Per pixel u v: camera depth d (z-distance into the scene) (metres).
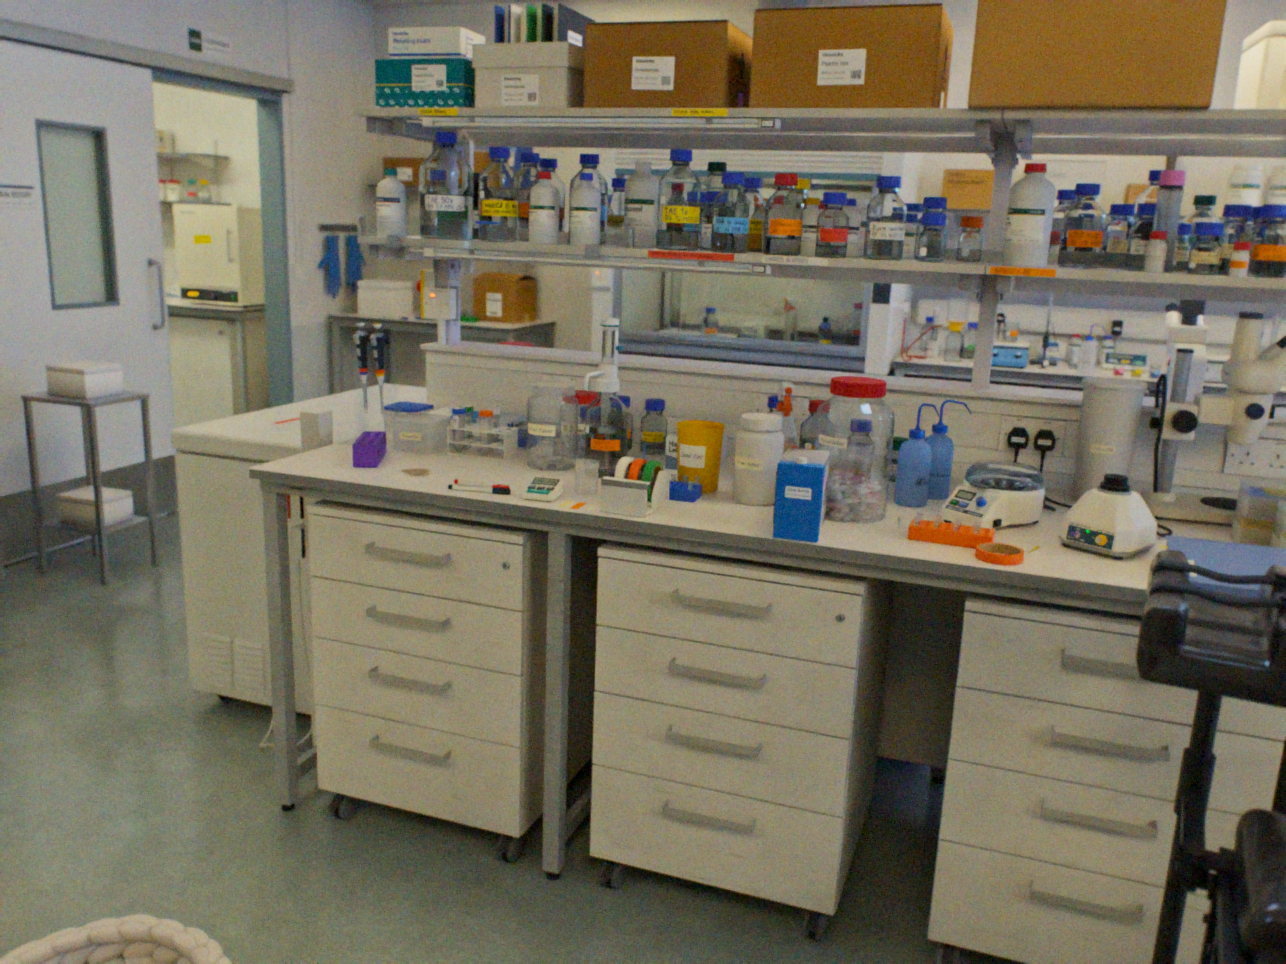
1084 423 2.440
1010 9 2.135
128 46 4.762
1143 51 2.072
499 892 2.449
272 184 5.919
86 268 4.780
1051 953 2.119
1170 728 1.952
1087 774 2.021
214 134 7.080
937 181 5.608
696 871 2.360
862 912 2.427
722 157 5.125
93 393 4.237
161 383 5.186
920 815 2.844
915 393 2.687
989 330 2.615
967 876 2.146
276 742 2.701
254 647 3.172
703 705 2.269
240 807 2.756
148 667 3.570
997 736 2.065
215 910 2.348
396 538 2.450
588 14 6.057
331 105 6.245
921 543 2.112
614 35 2.456
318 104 6.135
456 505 2.339
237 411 6.746
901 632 2.810
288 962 2.194
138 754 3.002
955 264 2.299
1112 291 2.522
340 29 6.242
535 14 2.991
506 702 2.440
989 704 2.058
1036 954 2.130
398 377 6.959
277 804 2.777
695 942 2.304
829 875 2.250
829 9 2.289
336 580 2.538
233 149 7.053
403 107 2.705
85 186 4.725
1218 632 1.519
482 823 2.535
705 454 2.416
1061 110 2.168
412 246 2.829
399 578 2.470
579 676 2.748
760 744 2.231
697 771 2.307
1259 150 2.363
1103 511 2.069
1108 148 2.463
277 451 3.002
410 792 2.590
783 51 2.339
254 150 7.000
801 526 2.089
